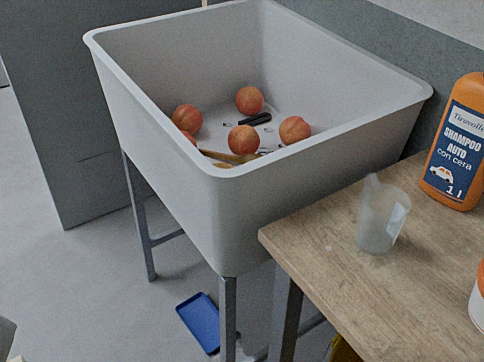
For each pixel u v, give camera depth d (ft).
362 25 3.343
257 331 4.884
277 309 2.821
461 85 2.270
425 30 2.926
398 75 3.137
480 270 1.954
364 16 3.299
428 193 2.673
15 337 4.799
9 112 7.889
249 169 2.318
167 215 6.135
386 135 2.952
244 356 4.675
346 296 2.147
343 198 2.650
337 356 3.441
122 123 3.573
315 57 3.773
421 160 2.938
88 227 5.945
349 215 2.547
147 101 2.781
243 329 4.898
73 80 4.828
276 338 3.002
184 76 4.113
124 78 2.983
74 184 5.559
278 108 4.425
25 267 5.457
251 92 4.255
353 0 3.334
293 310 2.771
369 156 2.999
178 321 4.952
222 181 2.330
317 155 2.630
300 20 3.794
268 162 2.364
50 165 5.236
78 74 4.821
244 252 2.844
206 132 4.169
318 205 2.601
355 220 2.519
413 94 3.081
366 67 3.351
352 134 2.706
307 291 2.217
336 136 2.570
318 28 3.667
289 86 4.178
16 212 6.124
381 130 2.874
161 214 6.147
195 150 2.426
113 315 4.995
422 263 2.308
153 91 4.014
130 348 4.718
